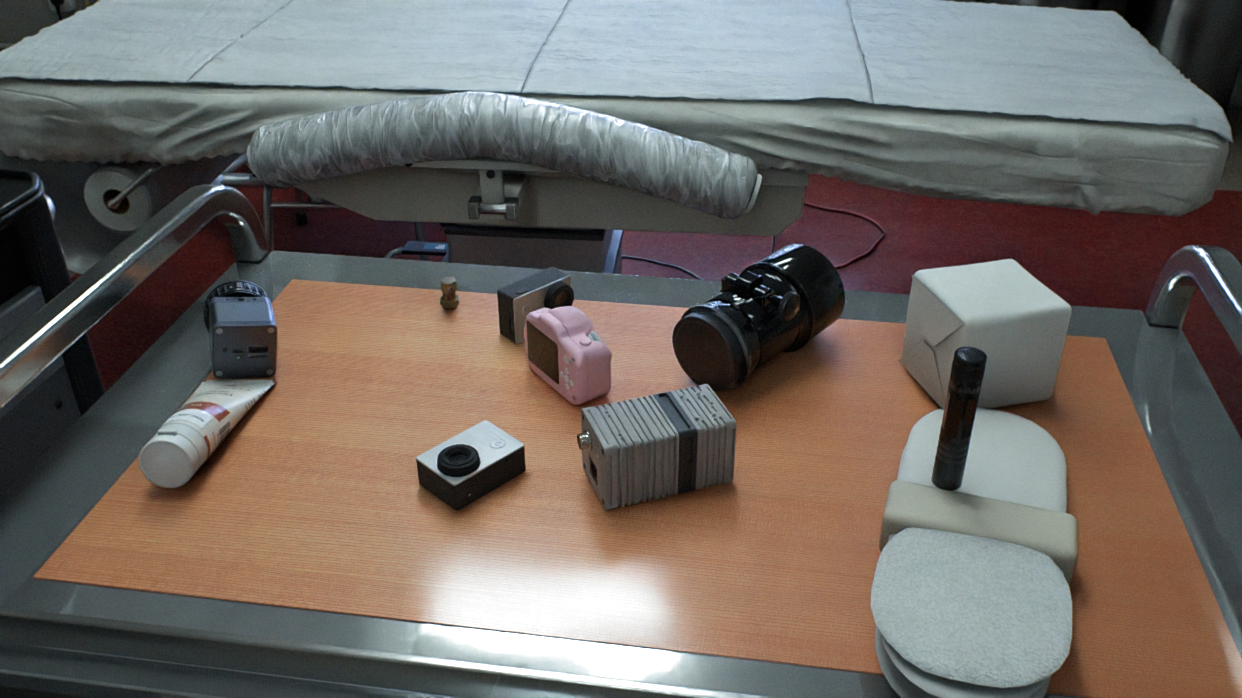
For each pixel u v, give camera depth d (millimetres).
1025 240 2708
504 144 1432
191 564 660
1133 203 1498
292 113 1546
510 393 816
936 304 775
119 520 695
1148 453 751
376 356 861
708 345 791
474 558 664
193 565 659
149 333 2339
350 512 701
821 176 3055
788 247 857
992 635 566
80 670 592
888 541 647
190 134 1572
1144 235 2730
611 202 1647
